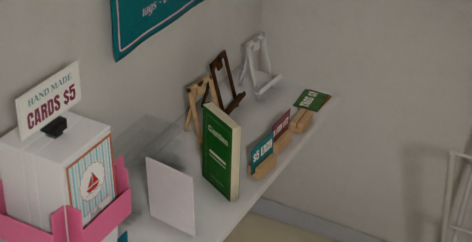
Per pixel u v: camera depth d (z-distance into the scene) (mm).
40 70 1398
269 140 1729
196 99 1978
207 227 1573
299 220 2212
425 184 2190
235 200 1648
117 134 1686
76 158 1176
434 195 2192
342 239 2149
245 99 1996
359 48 2096
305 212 2449
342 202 2360
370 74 2115
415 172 2188
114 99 1638
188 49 1868
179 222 1554
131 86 1684
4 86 1326
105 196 1271
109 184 1272
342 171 2307
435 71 2021
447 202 1643
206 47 1949
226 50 2056
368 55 2092
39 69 1395
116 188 1297
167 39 1766
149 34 1655
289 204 2466
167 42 1770
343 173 2309
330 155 2302
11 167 1207
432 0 1939
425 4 1952
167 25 1704
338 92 2190
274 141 1790
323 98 2003
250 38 2173
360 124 2203
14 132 1216
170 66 1812
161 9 1664
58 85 1191
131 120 1722
